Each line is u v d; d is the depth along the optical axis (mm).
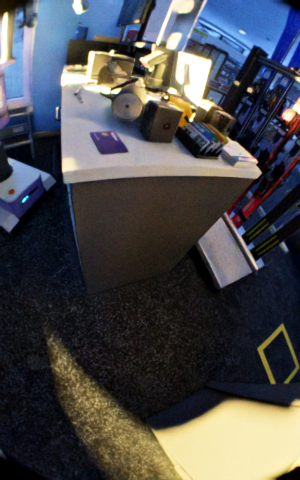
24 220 999
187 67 511
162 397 710
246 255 863
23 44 658
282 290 1351
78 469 332
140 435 554
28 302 773
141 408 651
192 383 788
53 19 538
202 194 453
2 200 780
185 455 290
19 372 563
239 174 422
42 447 357
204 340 951
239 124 969
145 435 558
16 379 536
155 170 310
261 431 275
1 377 505
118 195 337
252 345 1002
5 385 491
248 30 1817
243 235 1254
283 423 258
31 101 1203
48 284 863
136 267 782
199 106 465
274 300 1264
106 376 707
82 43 650
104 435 511
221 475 162
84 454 408
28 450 311
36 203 1035
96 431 515
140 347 840
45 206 1103
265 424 298
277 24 1019
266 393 453
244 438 280
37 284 840
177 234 628
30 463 257
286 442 179
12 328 669
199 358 882
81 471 327
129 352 810
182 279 1132
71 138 278
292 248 1743
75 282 922
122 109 310
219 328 1017
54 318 783
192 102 582
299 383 387
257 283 1302
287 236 903
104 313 885
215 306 1094
